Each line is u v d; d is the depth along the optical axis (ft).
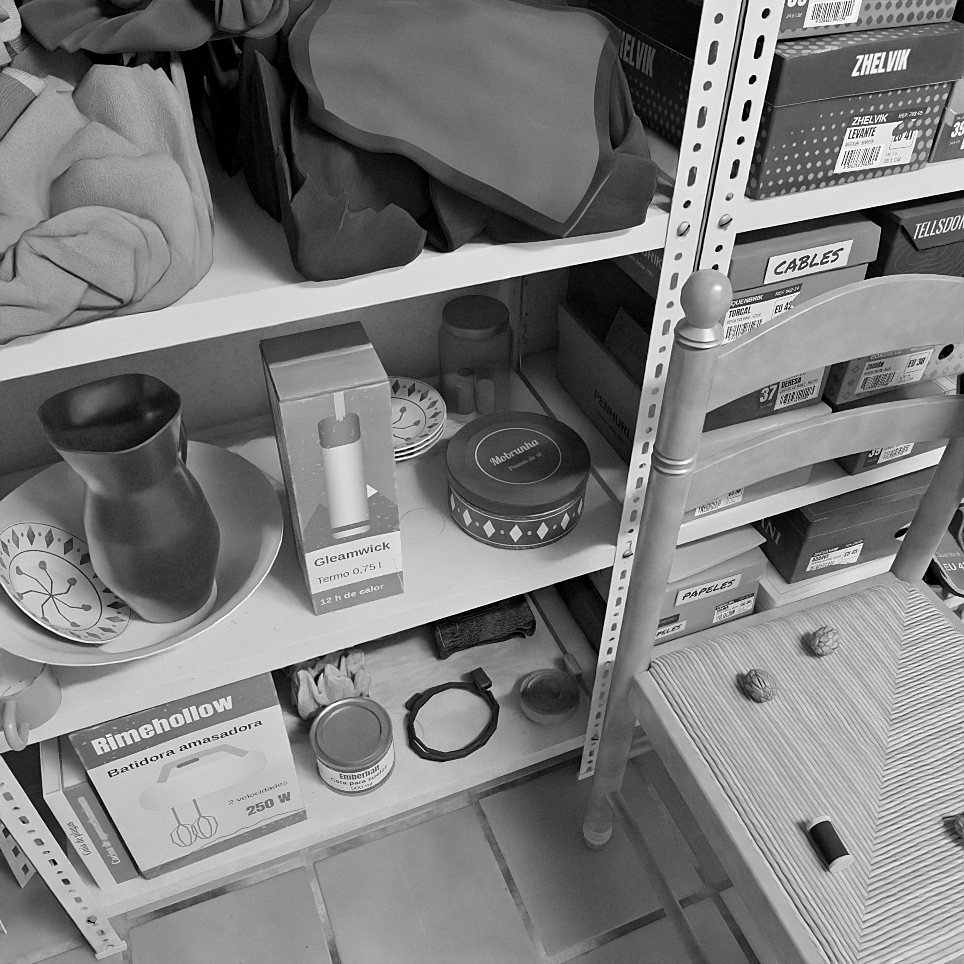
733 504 3.636
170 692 3.045
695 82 2.329
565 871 4.280
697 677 3.331
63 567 3.186
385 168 2.240
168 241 2.066
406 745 4.306
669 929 4.085
